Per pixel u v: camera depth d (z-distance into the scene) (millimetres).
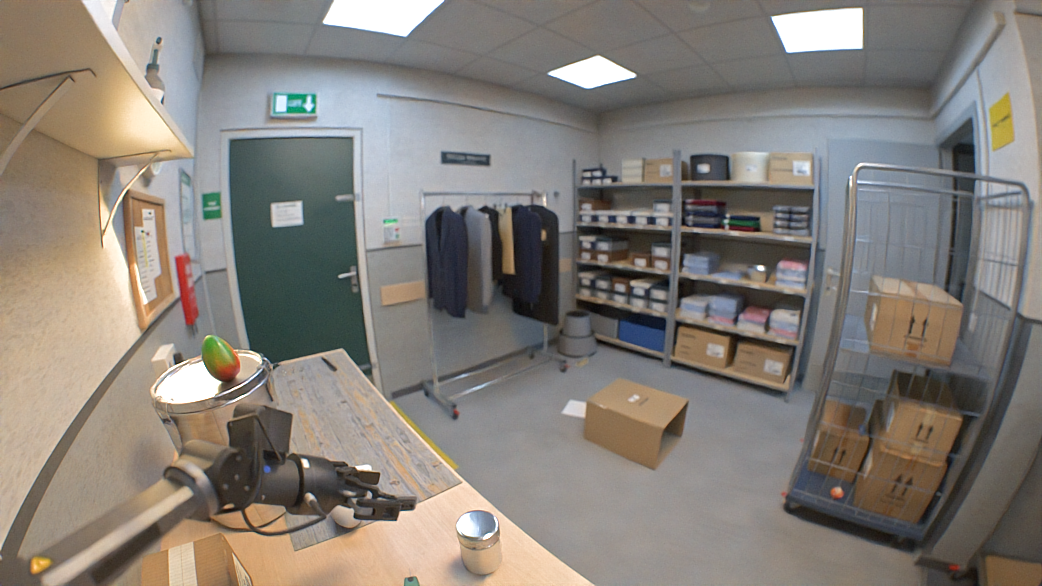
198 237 1542
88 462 237
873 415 1320
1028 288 447
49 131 187
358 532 529
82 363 295
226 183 1728
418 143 2581
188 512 166
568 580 452
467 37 1984
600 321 3801
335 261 2342
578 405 2651
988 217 771
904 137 1677
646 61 2321
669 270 3110
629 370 3215
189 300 1079
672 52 2103
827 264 2250
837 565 911
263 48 1602
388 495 381
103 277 416
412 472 716
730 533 1298
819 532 1129
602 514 1558
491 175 3085
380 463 737
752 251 2907
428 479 697
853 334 1236
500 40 2056
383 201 2477
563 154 3645
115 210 437
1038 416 360
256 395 514
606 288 3683
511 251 2772
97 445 277
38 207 195
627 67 2473
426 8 1573
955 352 851
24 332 158
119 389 413
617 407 2044
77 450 219
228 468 223
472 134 2887
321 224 2234
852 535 1028
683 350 3095
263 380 534
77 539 70
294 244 2125
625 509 1576
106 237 437
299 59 1850
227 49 1458
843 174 2036
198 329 1296
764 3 1264
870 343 1013
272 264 2038
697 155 2740
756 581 996
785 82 2225
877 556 847
